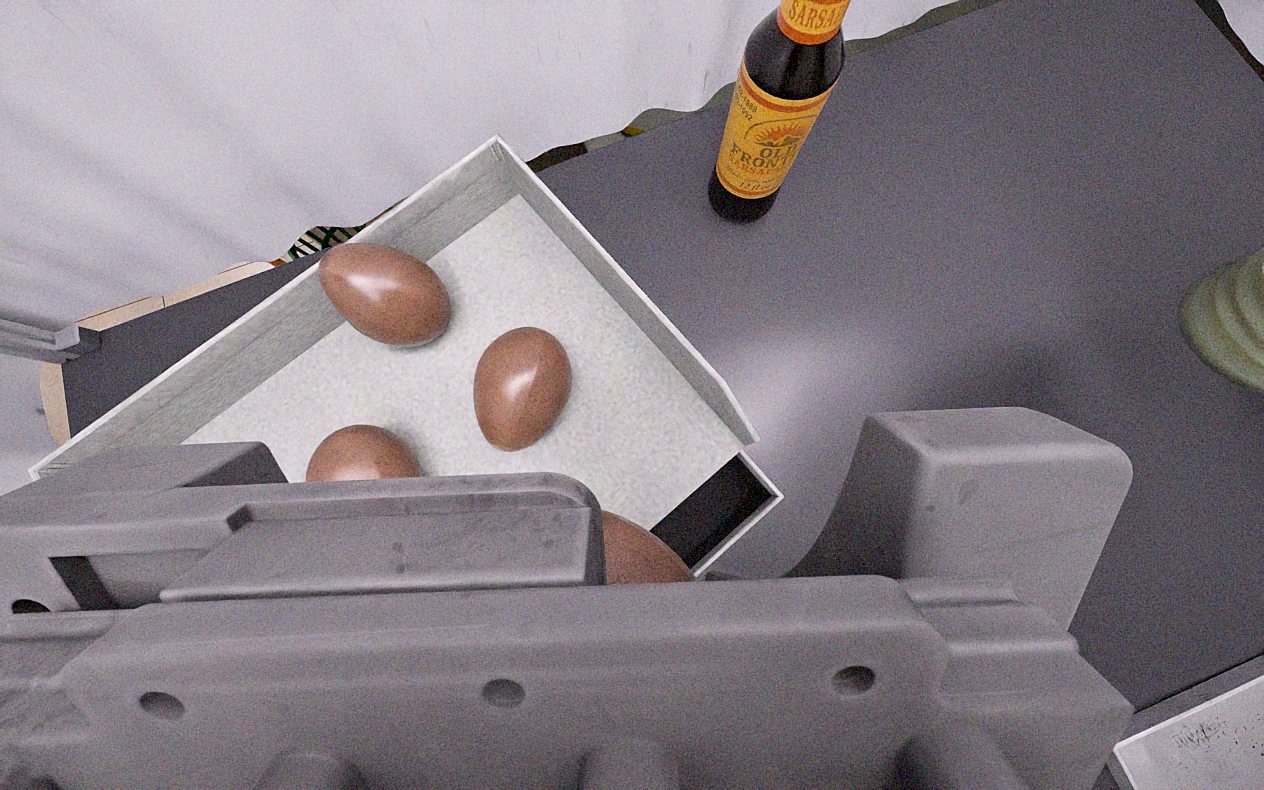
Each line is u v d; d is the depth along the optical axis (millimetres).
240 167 332
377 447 247
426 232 299
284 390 304
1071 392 361
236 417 301
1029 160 404
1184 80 417
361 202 390
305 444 296
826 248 392
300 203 377
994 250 388
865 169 407
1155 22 431
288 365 308
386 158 369
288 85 287
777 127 285
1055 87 419
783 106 269
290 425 299
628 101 398
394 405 301
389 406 301
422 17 271
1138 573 332
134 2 221
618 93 382
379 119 330
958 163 406
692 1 329
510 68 329
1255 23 414
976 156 407
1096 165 402
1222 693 302
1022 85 421
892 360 370
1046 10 437
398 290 255
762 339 377
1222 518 338
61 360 387
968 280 383
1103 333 370
